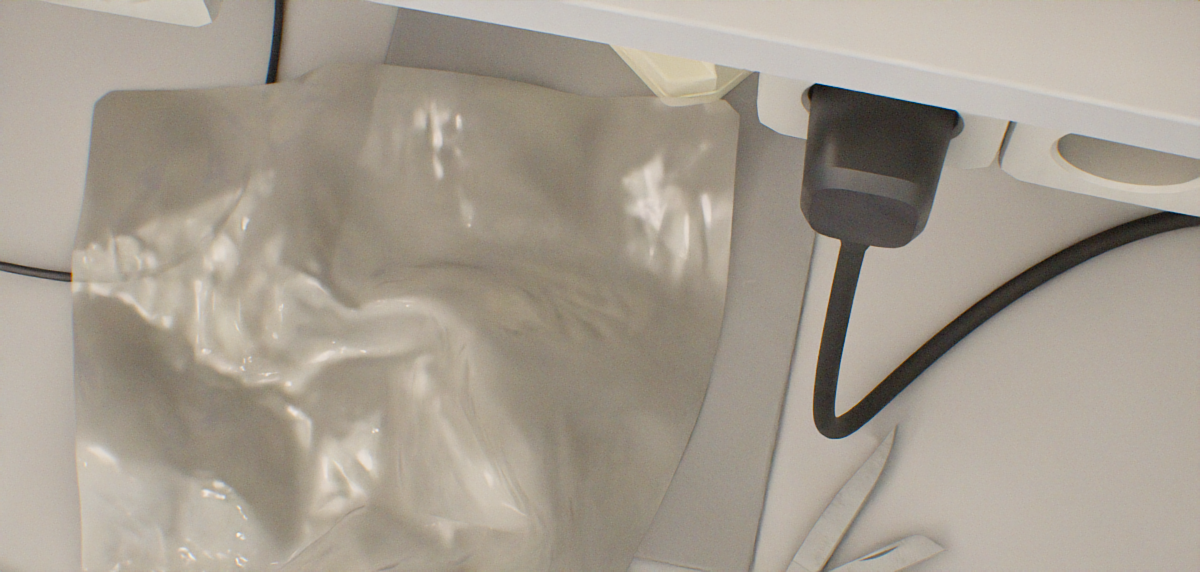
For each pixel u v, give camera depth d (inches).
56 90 31.12
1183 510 28.92
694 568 28.81
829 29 19.58
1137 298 29.79
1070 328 29.69
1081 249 29.72
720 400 29.45
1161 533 28.84
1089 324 29.70
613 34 20.22
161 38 31.30
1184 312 29.71
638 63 30.47
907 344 29.69
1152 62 19.41
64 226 30.51
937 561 28.83
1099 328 29.68
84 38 31.34
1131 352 29.57
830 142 21.24
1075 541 28.85
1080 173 22.50
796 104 22.31
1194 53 19.43
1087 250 29.72
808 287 29.96
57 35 31.37
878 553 28.62
